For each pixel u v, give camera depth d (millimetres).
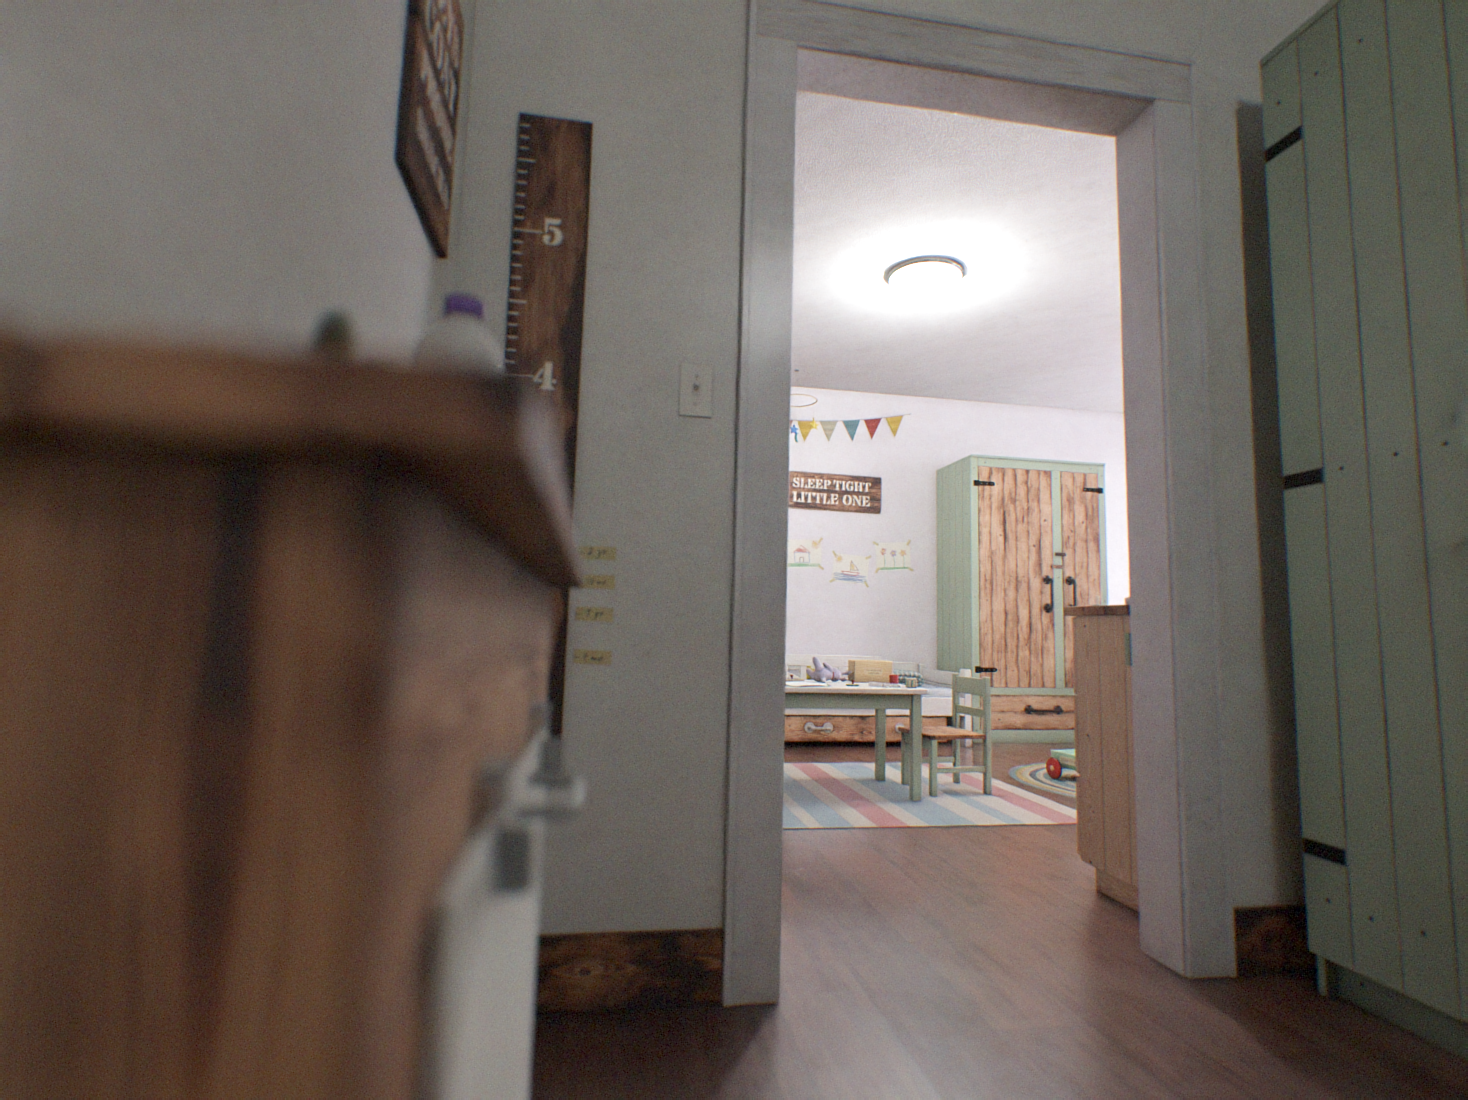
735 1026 1424
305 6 775
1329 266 1654
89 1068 155
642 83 1693
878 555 5935
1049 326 4681
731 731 1555
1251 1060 1355
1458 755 1364
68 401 156
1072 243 3689
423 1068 237
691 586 1592
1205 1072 1313
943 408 6165
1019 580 5470
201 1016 160
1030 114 1972
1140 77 1907
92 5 467
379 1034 183
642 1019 1441
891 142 2966
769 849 1548
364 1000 169
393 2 1064
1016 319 4590
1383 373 1527
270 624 170
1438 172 1442
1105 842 2193
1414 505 1457
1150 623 1839
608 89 1678
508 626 405
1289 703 1807
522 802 455
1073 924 1977
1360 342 1578
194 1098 158
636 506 1591
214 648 168
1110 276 4015
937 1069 1301
